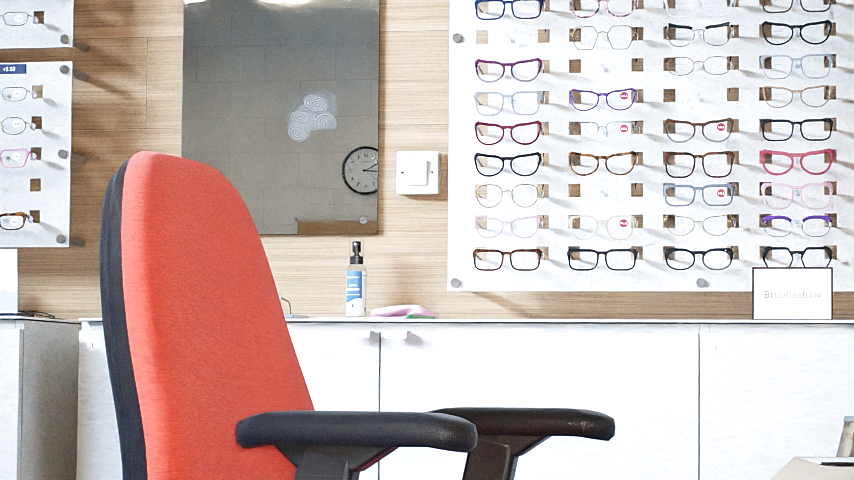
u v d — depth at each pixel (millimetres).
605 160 4231
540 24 4337
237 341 2618
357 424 2201
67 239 4499
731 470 4030
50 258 4630
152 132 4604
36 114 4529
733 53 4259
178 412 2398
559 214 4305
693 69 4212
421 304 4469
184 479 2385
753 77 4249
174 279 2478
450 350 4146
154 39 4617
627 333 4084
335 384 4185
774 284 4096
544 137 4320
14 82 4543
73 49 4650
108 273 2459
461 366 4140
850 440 3543
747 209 4234
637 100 4280
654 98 4283
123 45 4629
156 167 2527
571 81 4317
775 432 4019
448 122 4483
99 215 4615
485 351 4133
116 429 4264
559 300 4415
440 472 4135
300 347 4203
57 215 4506
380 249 4493
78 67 4646
